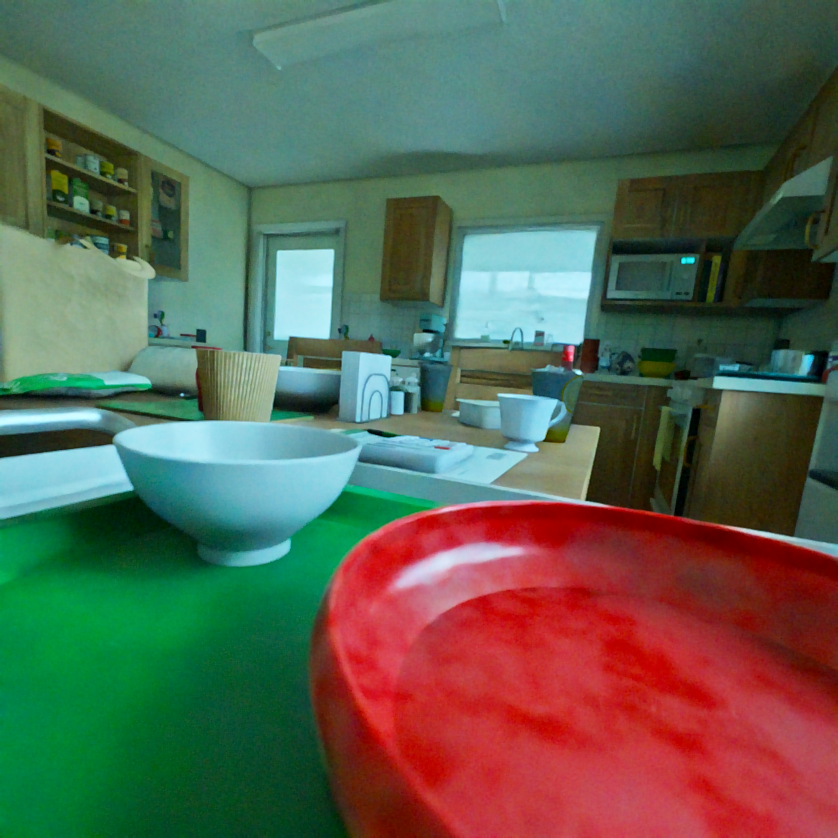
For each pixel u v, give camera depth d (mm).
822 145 1811
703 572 217
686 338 3171
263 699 140
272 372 591
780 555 199
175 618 179
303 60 2371
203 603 191
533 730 129
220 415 571
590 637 178
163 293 3744
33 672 144
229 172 4108
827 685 160
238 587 206
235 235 4344
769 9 1909
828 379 1435
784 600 196
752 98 2489
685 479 1997
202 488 187
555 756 120
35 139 2551
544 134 3031
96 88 2925
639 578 222
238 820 103
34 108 2528
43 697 134
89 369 1011
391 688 140
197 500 190
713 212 2725
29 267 881
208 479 185
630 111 2698
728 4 1901
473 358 1694
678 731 133
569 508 231
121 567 216
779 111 2582
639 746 126
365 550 159
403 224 3536
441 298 3747
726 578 211
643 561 227
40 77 2802
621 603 208
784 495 1588
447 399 1726
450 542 213
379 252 3987
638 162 3174
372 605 165
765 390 1567
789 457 1571
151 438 247
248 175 4141
